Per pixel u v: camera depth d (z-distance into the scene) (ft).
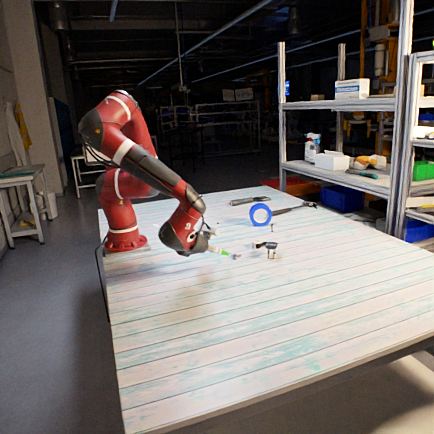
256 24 34.033
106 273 4.657
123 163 3.563
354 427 3.921
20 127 17.012
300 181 11.366
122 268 4.782
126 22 37.360
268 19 32.198
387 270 4.236
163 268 4.710
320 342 3.045
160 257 5.070
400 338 3.000
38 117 18.901
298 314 3.485
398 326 3.165
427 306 3.431
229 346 3.082
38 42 18.557
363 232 5.514
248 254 4.985
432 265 4.269
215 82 87.986
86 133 3.480
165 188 3.631
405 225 5.678
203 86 90.820
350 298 3.696
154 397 2.556
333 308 3.540
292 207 6.806
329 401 4.323
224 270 4.545
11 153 15.042
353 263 4.489
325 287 3.958
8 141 15.047
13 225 13.199
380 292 3.763
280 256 4.851
